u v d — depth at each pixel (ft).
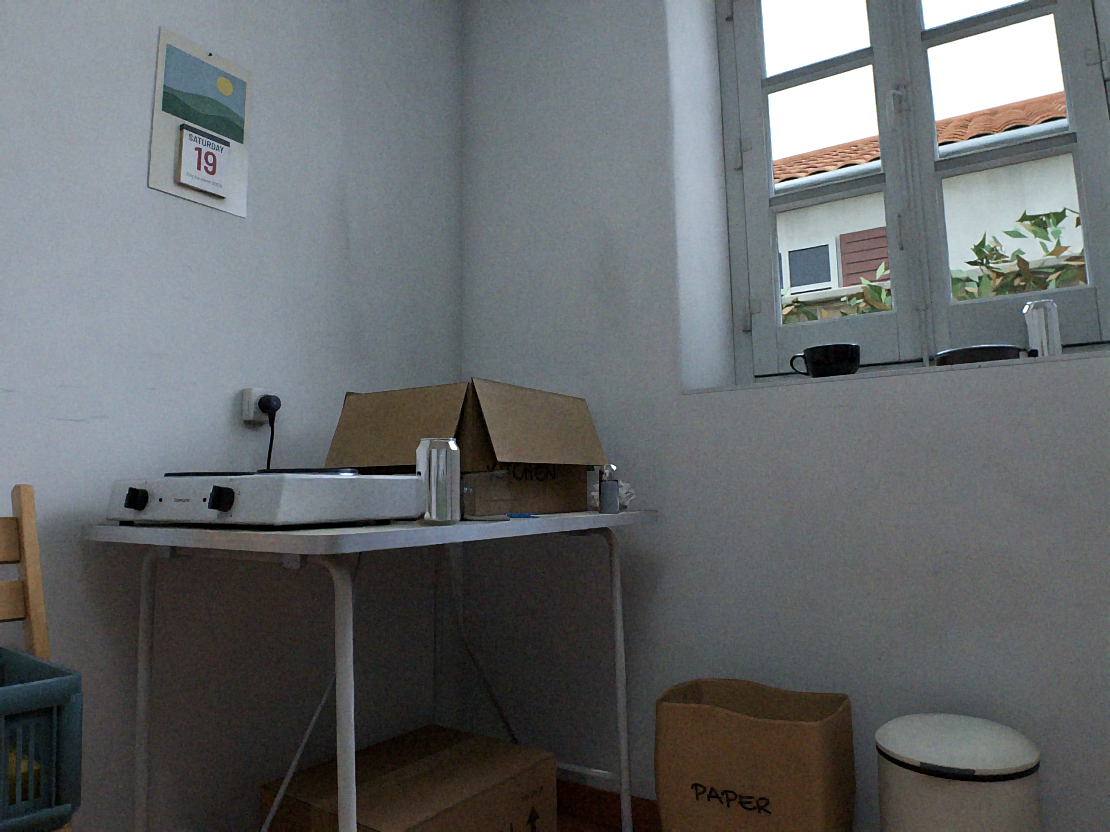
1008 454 4.368
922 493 4.613
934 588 4.526
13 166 3.811
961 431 4.521
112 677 4.042
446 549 4.797
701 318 5.904
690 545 5.442
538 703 6.045
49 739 2.343
